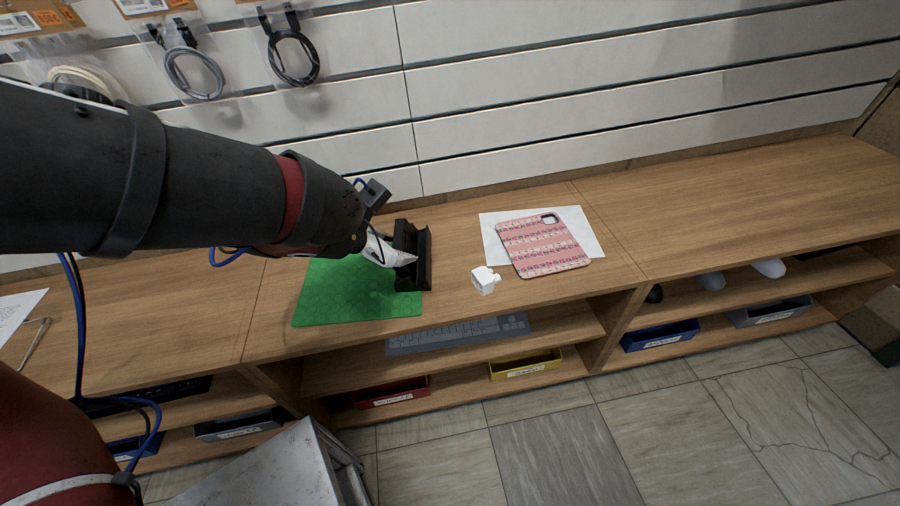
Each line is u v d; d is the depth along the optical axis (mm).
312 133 673
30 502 273
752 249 686
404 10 556
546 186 891
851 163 842
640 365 1064
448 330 853
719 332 1023
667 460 886
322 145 695
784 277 888
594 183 881
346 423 940
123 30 512
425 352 835
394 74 622
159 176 199
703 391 994
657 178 872
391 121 697
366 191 549
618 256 705
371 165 747
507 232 766
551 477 884
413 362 820
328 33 560
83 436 349
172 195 208
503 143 766
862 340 1040
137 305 734
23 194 158
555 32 619
